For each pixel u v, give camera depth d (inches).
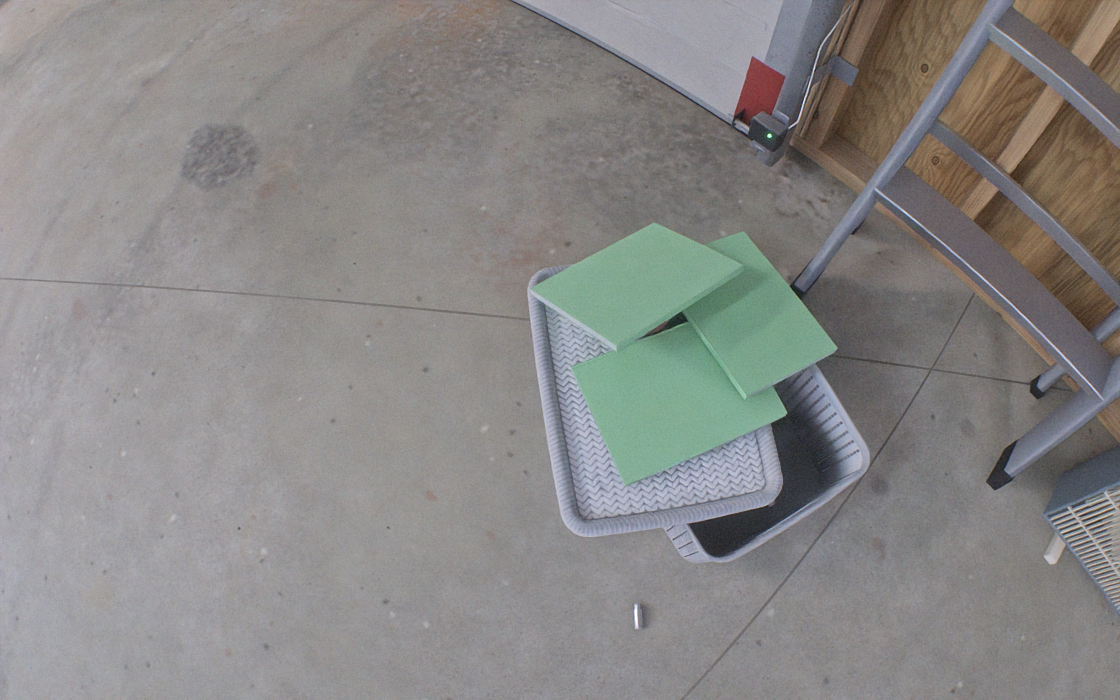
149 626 30.85
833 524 35.53
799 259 43.25
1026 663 31.37
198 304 40.14
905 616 33.12
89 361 37.94
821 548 34.92
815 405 34.69
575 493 30.11
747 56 41.53
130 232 42.80
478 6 54.82
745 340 32.11
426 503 35.32
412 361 38.92
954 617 32.98
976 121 36.17
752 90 43.50
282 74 50.44
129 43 54.89
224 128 47.51
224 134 47.18
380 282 41.18
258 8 55.91
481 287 41.24
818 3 31.63
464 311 40.44
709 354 32.44
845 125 46.02
